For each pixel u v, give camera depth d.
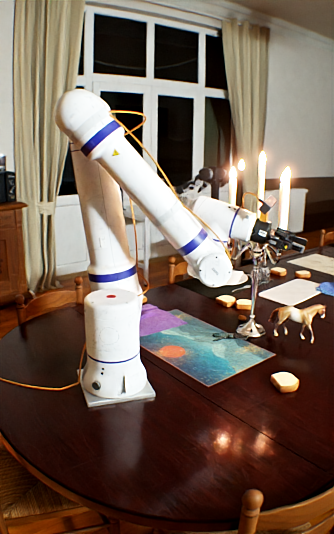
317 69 6.627
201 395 1.274
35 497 1.195
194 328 1.739
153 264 5.315
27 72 3.741
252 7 5.174
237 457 0.995
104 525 1.269
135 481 0.914
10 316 3.684
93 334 1.206
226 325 1.771
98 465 0.963
